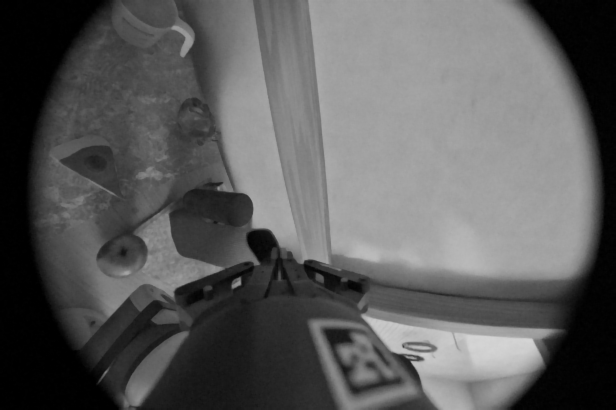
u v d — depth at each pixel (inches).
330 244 16.09
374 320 21.97
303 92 8.36
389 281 16.53
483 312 10.85
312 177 11.29
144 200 8.28
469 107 6.45
